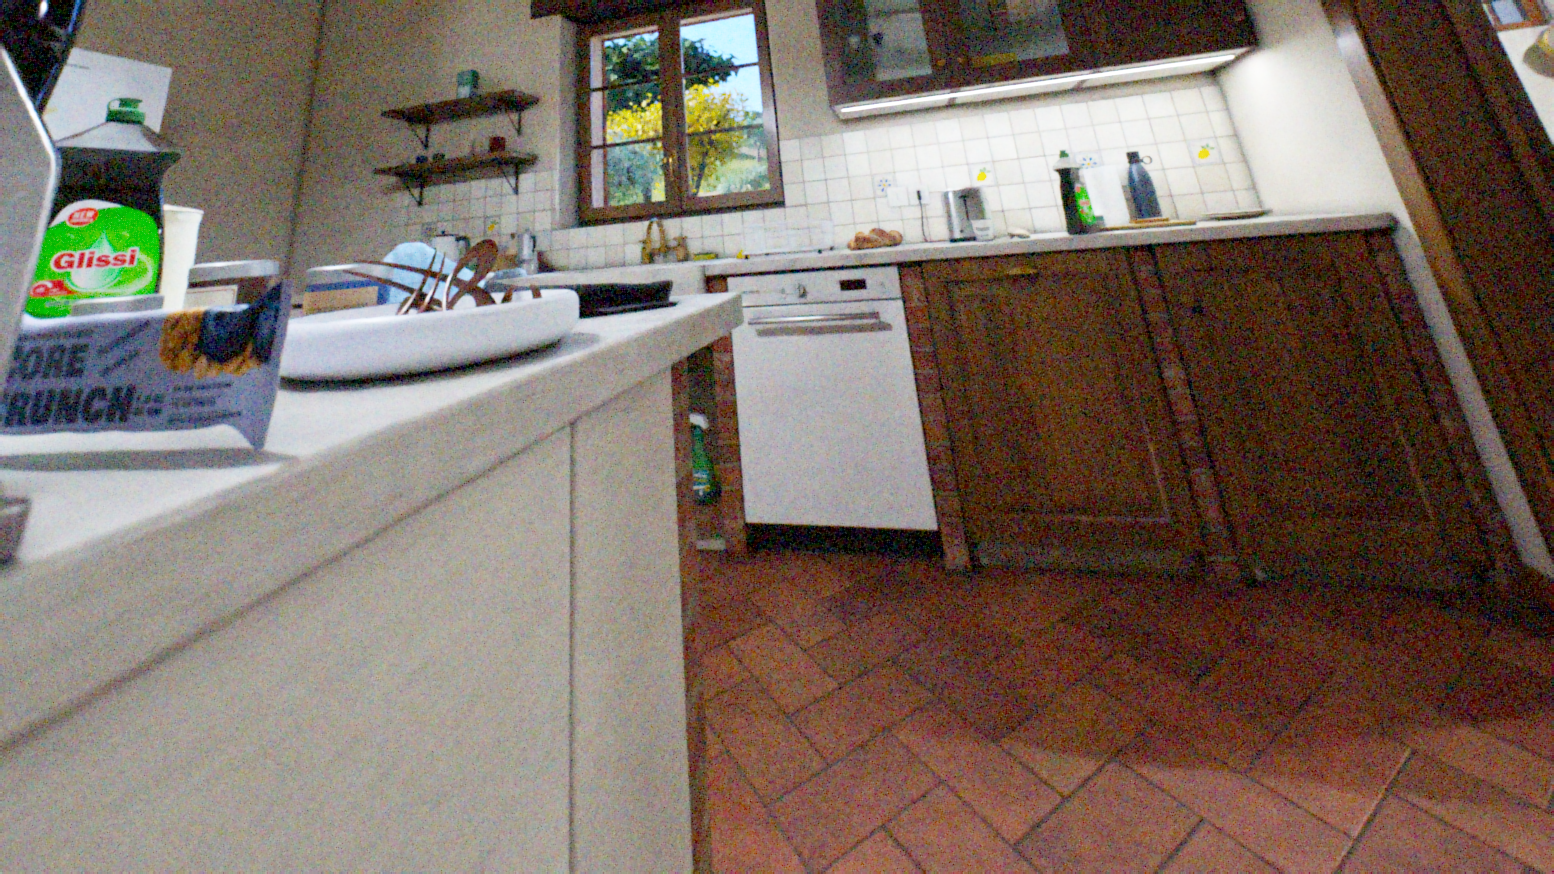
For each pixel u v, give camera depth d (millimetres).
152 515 169
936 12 2346
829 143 2660
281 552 197
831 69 2407
